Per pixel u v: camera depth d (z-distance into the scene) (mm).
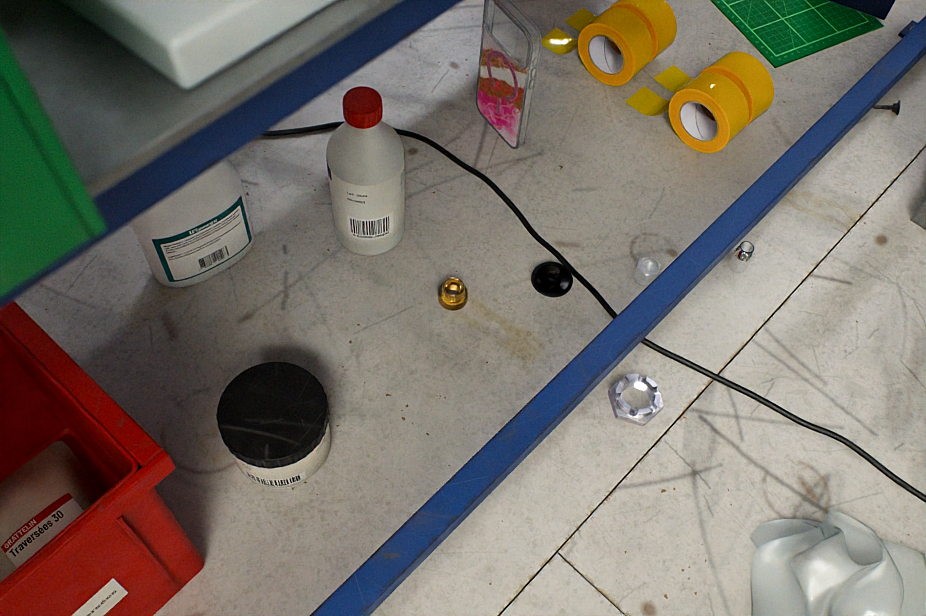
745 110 970
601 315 896
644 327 736
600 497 797
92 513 543
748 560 775
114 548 598
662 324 895
